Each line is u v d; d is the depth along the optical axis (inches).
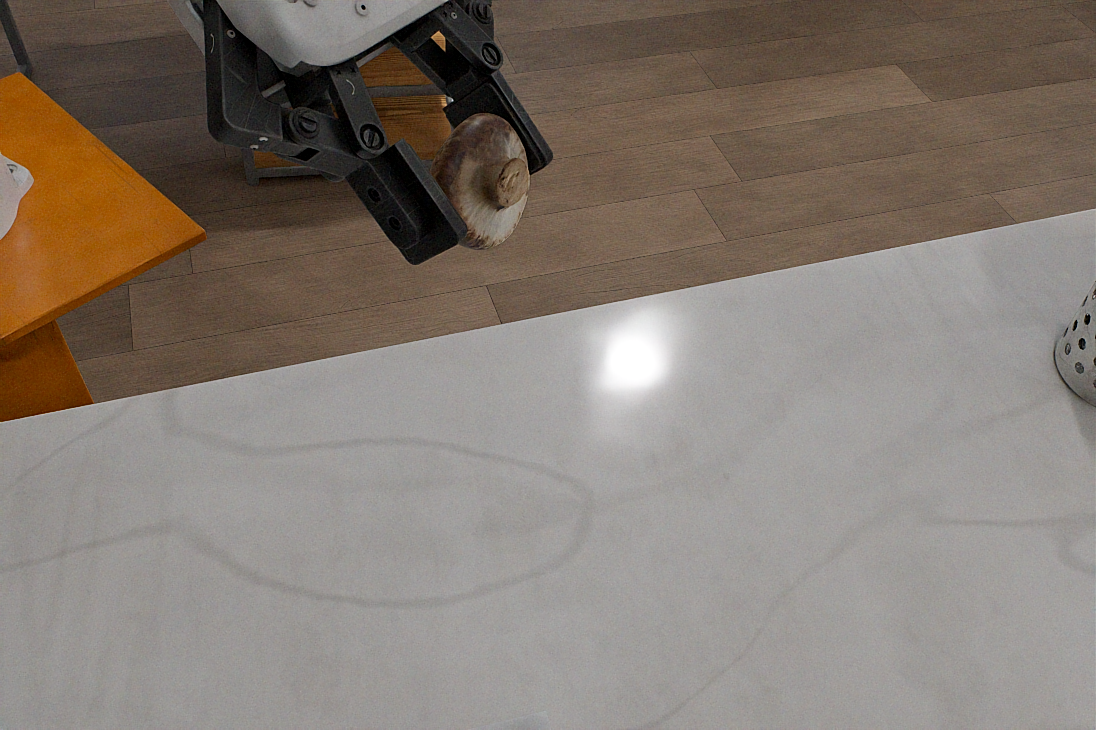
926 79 101.59
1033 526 25.02
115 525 23.41
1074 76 103.88
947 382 28.11
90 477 24.25
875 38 106.39
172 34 98.43
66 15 99.58
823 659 22.28
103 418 25.45
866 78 100.98
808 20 108.02
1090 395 27.61
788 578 23.60
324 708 20.84
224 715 20.61
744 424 26.63
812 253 82.54
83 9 100.51
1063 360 28.28
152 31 98.57
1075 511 25.41
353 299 75.71
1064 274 31.51
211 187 83.35
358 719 20.73
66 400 40.25
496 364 27.50
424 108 88.44
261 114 12.08
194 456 24.85
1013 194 89.65
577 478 25.13
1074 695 22.07
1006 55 105.81
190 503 23.94
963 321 29.79
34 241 33.45
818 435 26.54
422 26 14.26
